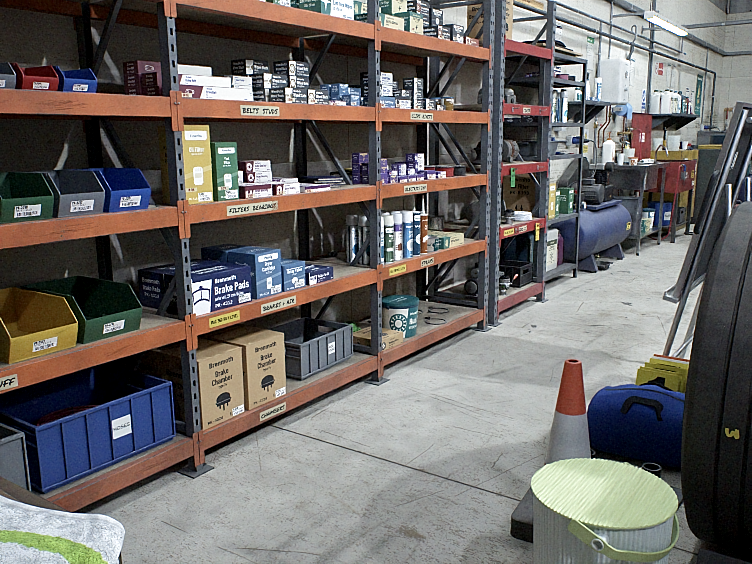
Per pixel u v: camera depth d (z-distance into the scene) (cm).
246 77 281.5
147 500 240.7
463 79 490.9
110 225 218.7
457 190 501.1
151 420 246.7
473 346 413.2
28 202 198.5
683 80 1014.7
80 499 220.6
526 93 578.9
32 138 246.4
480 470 260.2
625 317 475.6
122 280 282.6
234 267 270.6
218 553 209.7
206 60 305.1
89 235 213.2
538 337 430.4
